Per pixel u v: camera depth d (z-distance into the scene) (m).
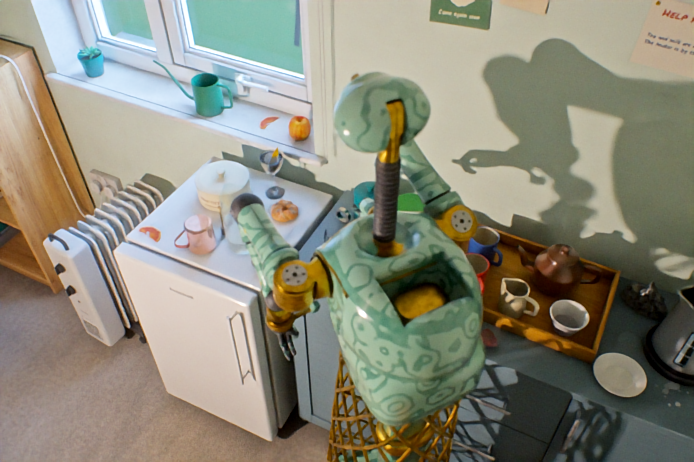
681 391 1.497
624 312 1.667
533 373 1.529
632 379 1.514
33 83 2.346
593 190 1.640
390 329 1.052
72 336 2.645
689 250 1.629
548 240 1.814
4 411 2.393
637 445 1.542
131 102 2.212
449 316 1.054
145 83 2.299
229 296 1.728
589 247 1.766
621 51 1.382
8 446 2.292
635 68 1.392
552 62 1.467
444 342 1.056
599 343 1.595
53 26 2.264
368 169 1.949
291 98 2.128
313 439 2.317
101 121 2.421
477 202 1.839
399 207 1.813
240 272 1.785
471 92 1.612
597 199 1.653
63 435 2.325
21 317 2.715
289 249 1.193
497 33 1.481
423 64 1.622
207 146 2.233
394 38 1.611
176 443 2.305
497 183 1.762
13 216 2.579
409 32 1.581
